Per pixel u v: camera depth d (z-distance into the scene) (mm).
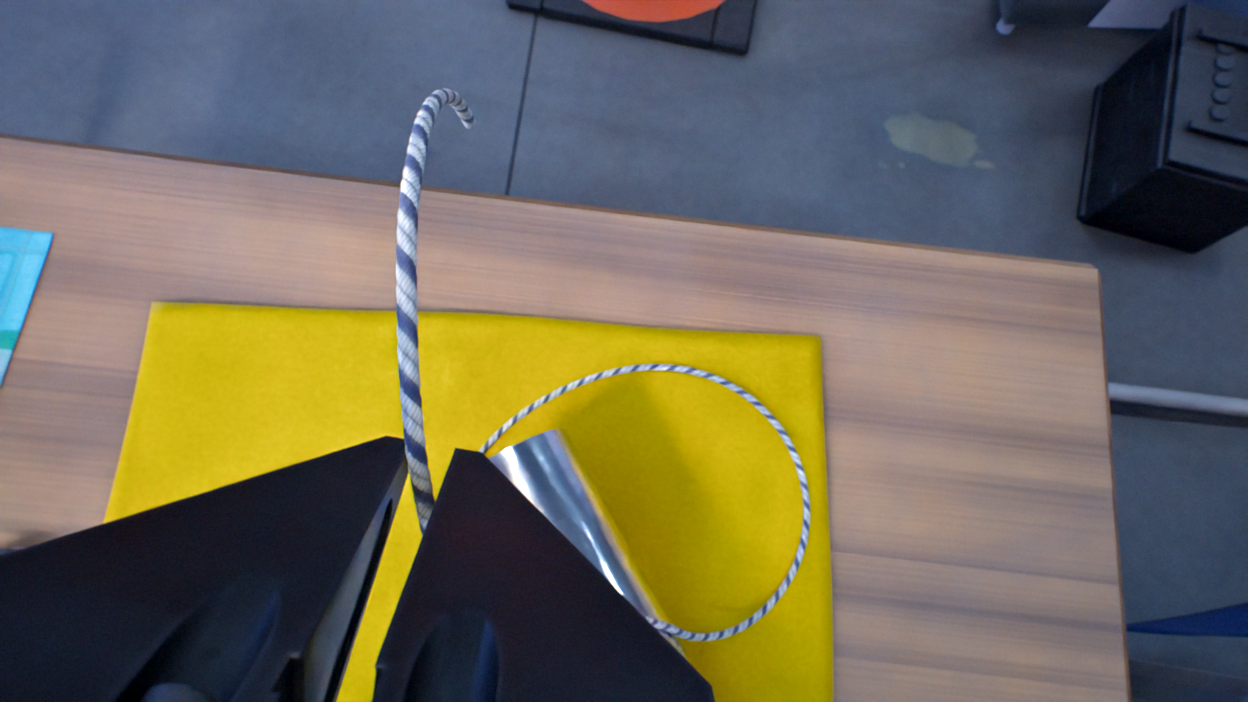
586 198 1048
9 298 338
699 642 312
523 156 1060
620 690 71
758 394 342
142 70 1064
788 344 349
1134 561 954
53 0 1086
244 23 1093
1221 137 916
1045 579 329
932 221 1066
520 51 1105
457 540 89
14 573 68
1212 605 944
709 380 342
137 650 62
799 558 320
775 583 320
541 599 82
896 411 346
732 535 324
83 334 336
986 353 355
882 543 329
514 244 358
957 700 314
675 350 345
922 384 350
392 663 67
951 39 1148
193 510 83
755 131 1090
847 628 319
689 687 73
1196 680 340
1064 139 1112
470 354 340
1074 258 1061
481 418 332
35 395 328
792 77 1117
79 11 1084
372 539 93
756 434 337
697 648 312
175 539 77
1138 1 1072
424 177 1044
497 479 108
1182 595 946
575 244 359
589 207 368
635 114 1087
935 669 317
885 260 365
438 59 1094
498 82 1089
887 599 323
